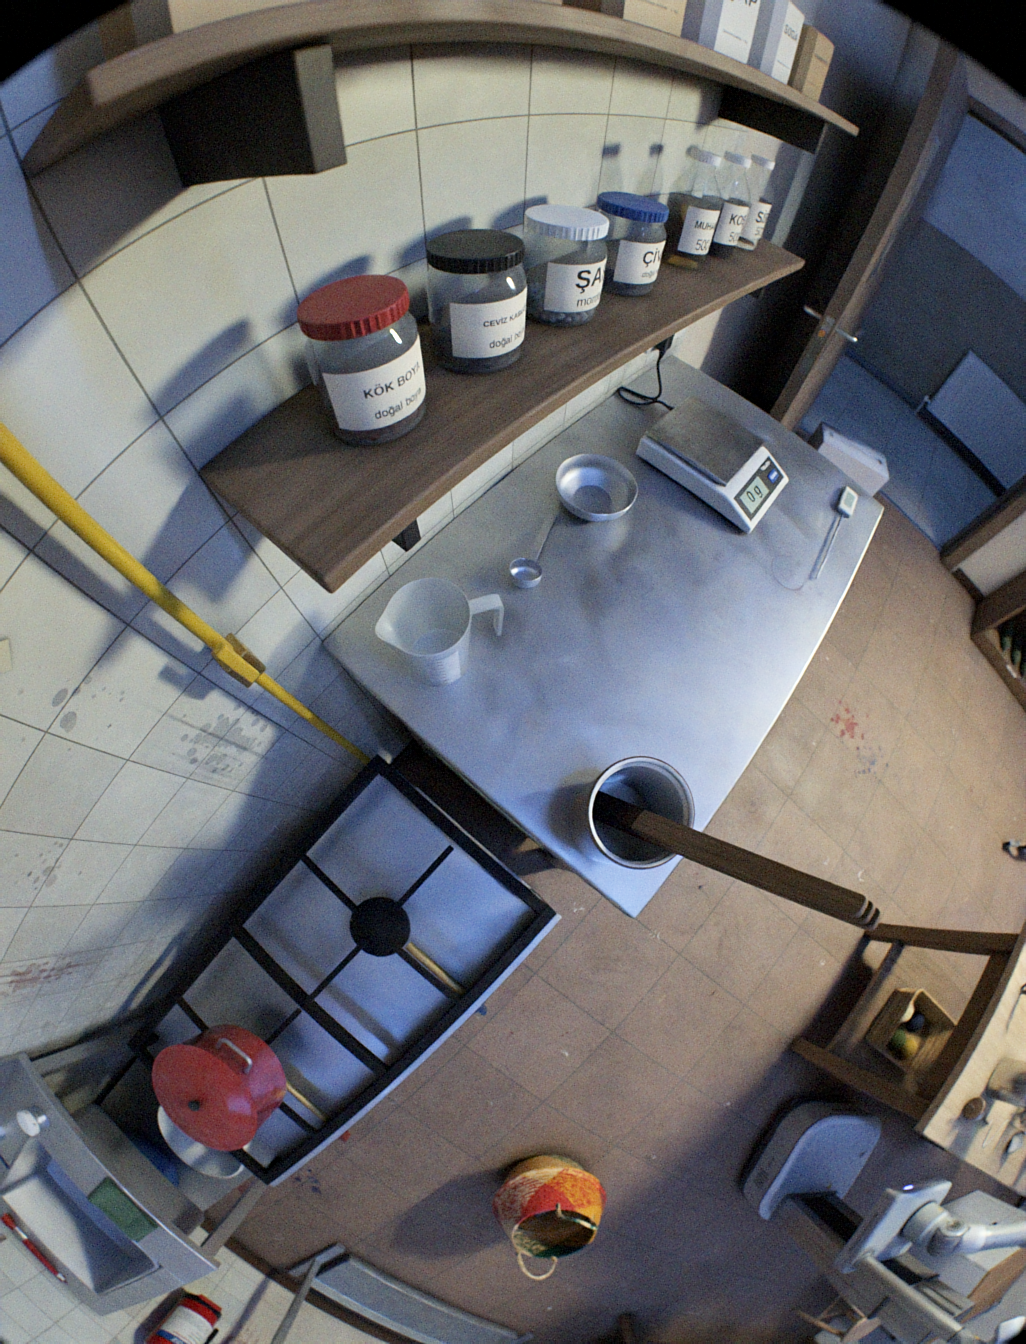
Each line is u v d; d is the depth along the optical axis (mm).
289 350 341
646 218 333
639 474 845
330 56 58
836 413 2145
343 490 349
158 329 230
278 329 315
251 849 1039
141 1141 962
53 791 420
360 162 217
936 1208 457
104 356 210
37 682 334
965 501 2051
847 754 1611
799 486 859
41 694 346
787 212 717
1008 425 1658
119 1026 942
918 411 2260
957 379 1758
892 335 1974
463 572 779
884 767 1599
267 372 343
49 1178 562
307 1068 898
